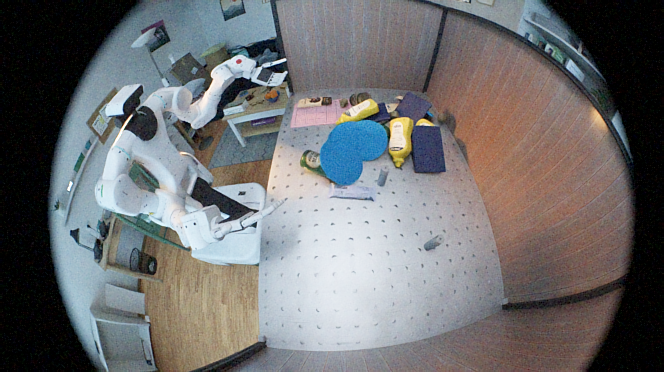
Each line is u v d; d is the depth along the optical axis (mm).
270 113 1410
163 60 952
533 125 278
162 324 913
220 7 1077
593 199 106
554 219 250
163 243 1276
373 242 538
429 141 617
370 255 534
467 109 582
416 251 522
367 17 505
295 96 891
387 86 900
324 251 530
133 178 615
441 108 784
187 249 1223
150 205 398
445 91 702
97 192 154
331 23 536
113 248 566
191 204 589
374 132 653
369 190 595
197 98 1572
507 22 368
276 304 462
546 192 278
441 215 569
